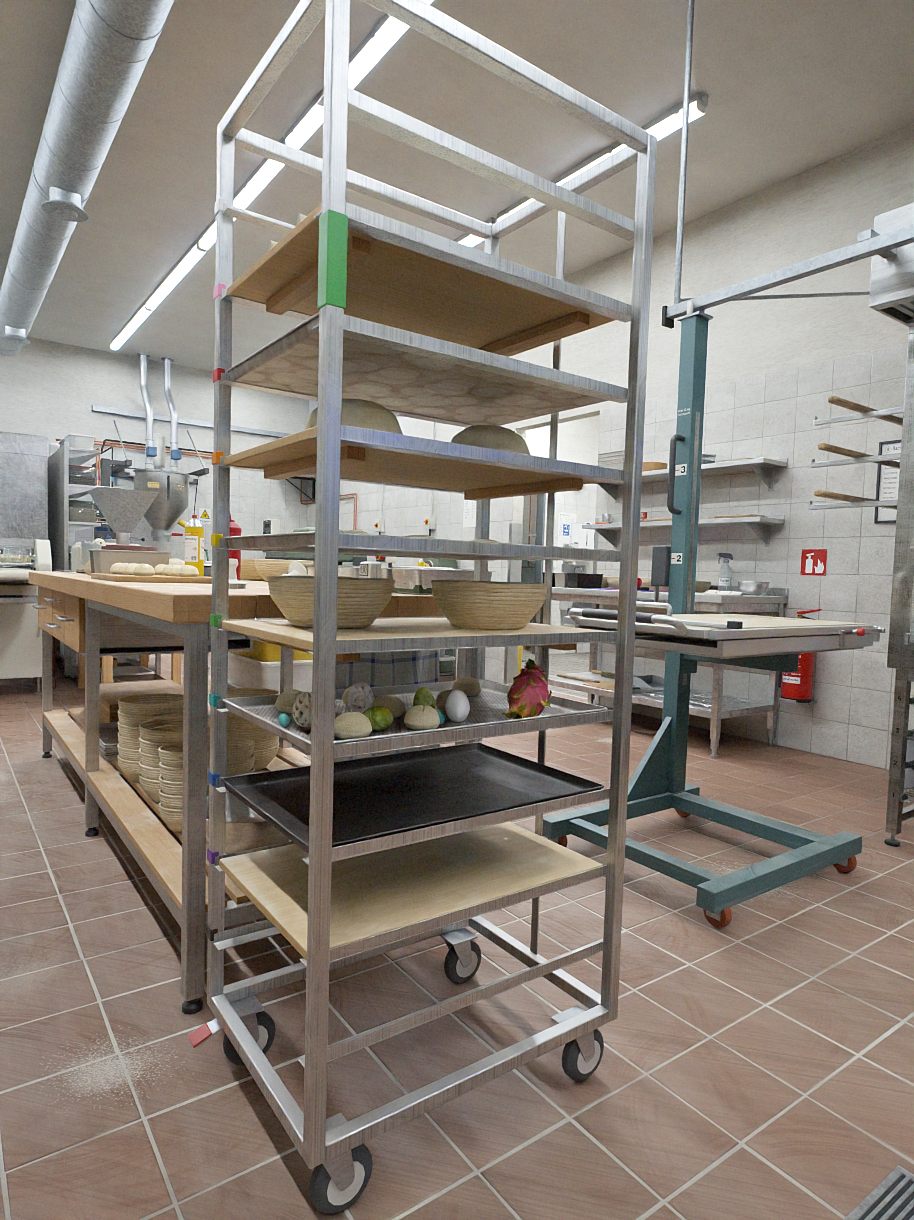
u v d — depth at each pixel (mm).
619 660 1341
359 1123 1069
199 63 3408
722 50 3218
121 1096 1307
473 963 1703
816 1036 1545
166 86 3580
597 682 4826
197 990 1556
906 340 3716
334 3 924
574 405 1393
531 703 1291
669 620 1939
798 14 3001
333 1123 1100
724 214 4559
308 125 3735
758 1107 1331
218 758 1349
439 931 1678
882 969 1826
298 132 3809
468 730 1158
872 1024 1594
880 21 3024
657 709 5013
